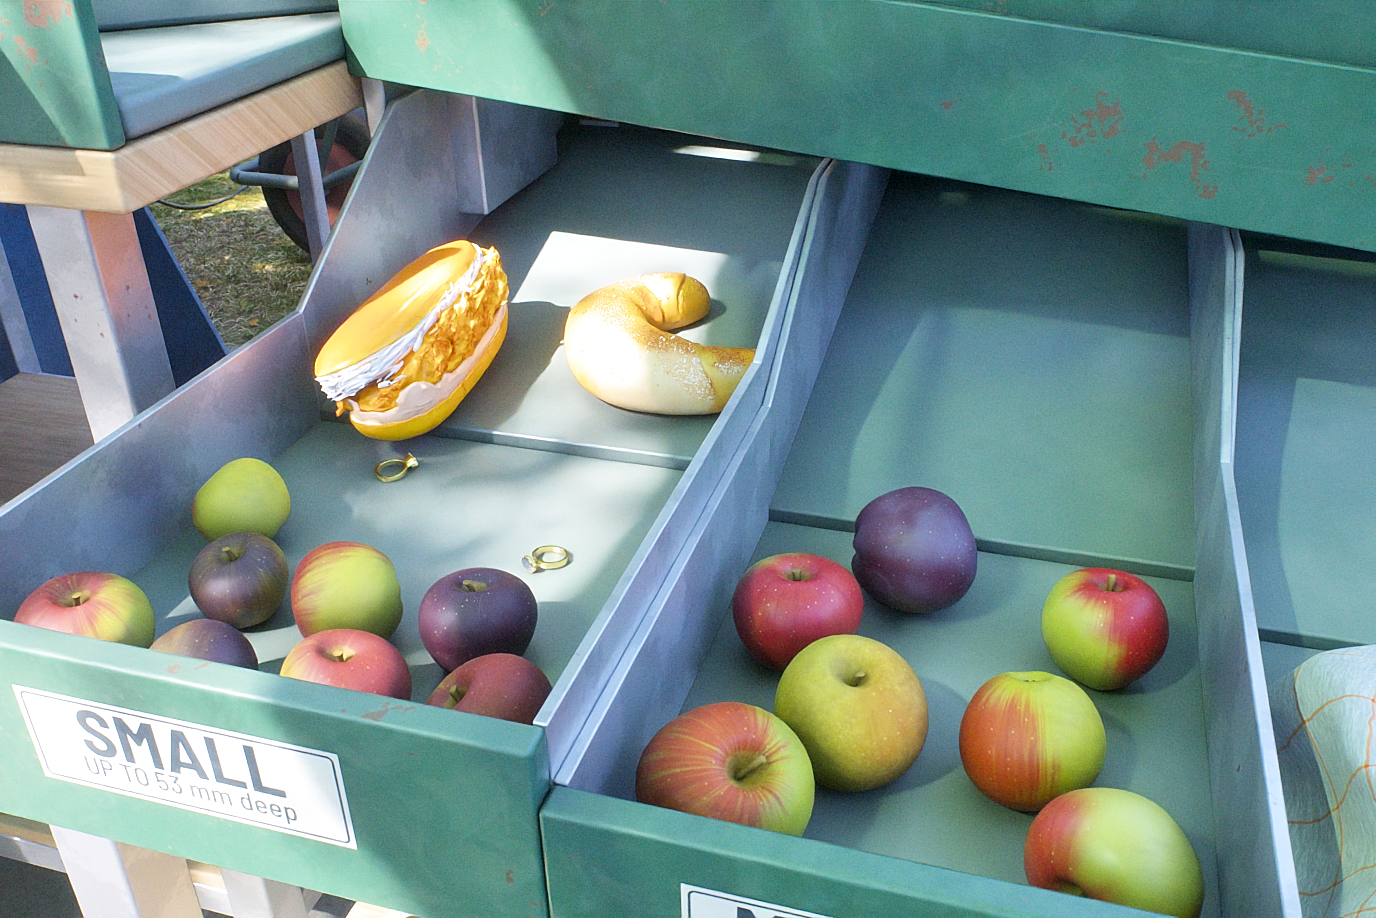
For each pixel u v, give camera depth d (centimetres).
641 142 111.5
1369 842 51.9
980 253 97.8
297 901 100.6
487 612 56.5
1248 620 53.9
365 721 45.1
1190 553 70.5
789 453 79.8
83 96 63.7
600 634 49.2
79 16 61.7
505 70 81.5
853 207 91.8
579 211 101.9
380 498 73.7
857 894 41.9
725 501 64.4
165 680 47.3
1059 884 46.9
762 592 61.0
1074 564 71.6
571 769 46.4
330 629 57.5
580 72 80.1
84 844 61.1
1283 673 67.7
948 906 41.0
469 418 80.4
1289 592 72.0
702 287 86.5
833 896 42.3
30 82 64.3
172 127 69.6
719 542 64.3
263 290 275.9
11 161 67.1
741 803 48.4
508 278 94.1
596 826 44.1
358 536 70.0
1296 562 73.8
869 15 73.2
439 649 56.6
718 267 93.4
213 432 72.0
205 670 47.5
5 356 179.9
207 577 60.6
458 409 81.3
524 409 80.8
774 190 102.6
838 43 74.5
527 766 43.7
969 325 90.0
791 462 79.1
